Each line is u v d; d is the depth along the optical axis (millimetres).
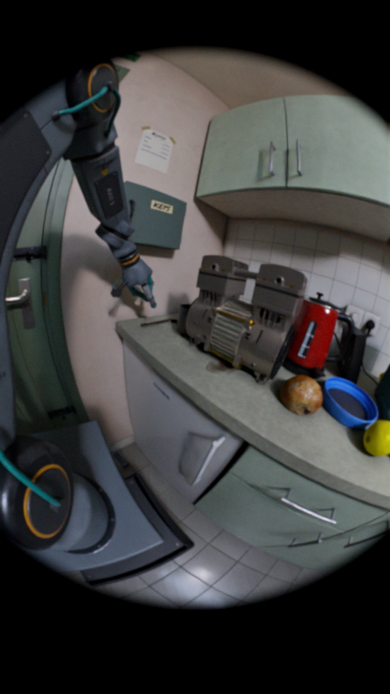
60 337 439
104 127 83
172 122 339
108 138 102
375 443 125
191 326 457
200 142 476
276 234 665
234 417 260
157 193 430
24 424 375
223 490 333
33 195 58
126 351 602
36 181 53
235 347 374
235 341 370
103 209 221
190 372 371
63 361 467
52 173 220
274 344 312
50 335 419
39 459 62
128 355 595
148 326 585
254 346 337
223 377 370
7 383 61
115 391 702
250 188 426
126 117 231
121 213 265
